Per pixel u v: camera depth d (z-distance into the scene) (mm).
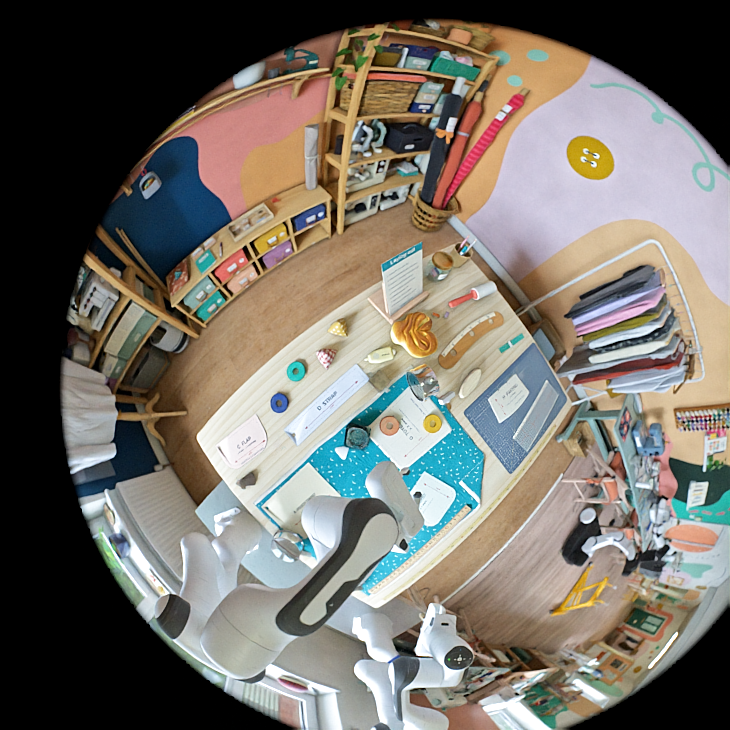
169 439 954
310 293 1487
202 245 789
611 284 1162
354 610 641
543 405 886
